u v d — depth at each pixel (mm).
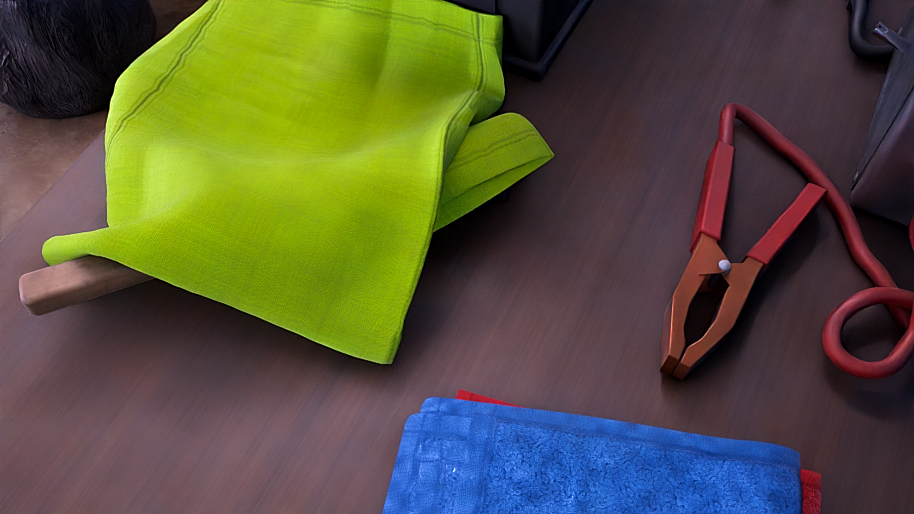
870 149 483
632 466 389
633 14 593
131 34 1625
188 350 456
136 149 494
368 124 533
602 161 522
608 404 436
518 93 554
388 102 543
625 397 438
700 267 454
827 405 434
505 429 402
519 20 530
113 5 1568
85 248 434
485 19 532
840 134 531
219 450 426
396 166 459
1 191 1596
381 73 559
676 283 474
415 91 549
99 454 425
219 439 429
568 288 474
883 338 454
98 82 1632
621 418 432
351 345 439
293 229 437
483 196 468
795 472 388
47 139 1664
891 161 459
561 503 381
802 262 481
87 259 441
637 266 481
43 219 505
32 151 1648
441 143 459
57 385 446
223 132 530
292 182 447
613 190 510
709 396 438
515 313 466
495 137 477
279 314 436
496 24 530
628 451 394
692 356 429
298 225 438
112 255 429
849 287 472
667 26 586
